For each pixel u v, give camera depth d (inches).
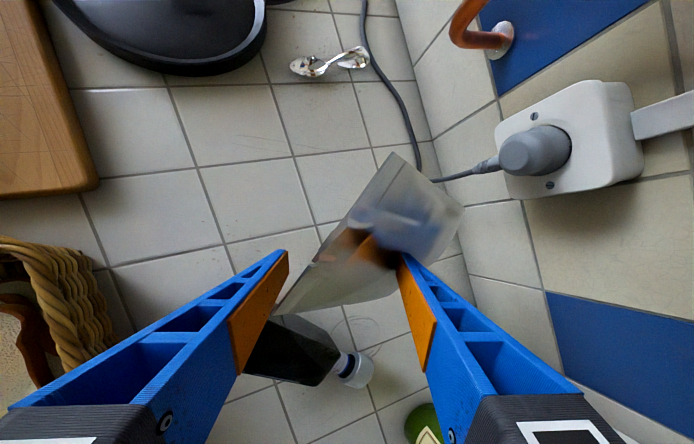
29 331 7.92
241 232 11.34
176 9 10.05
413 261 4.36
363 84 13.25
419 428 12.88
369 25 13.37
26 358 7.74
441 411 2.43
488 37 8.70
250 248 11.46
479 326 2.68
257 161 11.57
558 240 9.57
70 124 8.97
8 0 8.40
